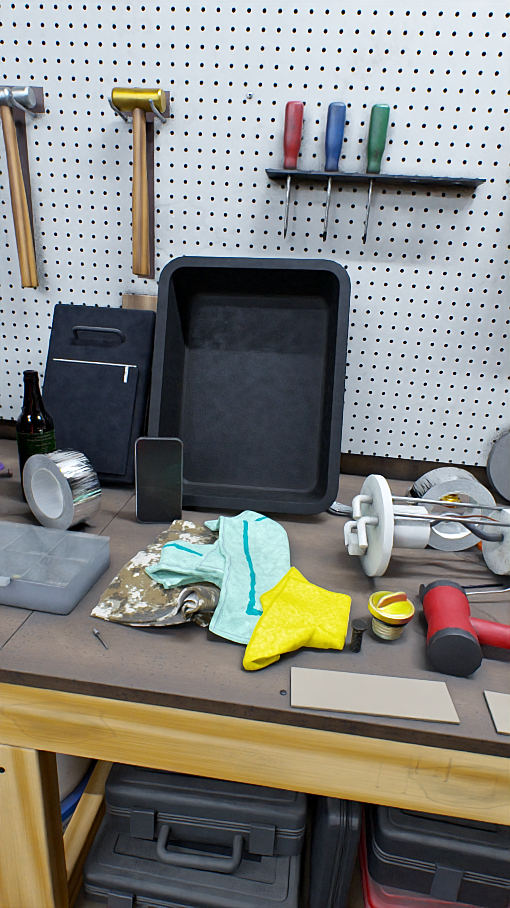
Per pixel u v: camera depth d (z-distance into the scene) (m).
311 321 0.943
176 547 0.663
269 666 0.531
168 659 0.531
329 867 0.642
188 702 0.490
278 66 0.838
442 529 0.806
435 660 0.534
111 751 0.527
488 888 0.660
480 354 0.946
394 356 0.966
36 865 0.603
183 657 0.535
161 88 0.868
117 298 0.993
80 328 0.924
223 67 0.847
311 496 0.893
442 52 0.805
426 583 0.698
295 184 0.891
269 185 0.919
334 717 0.475
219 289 0.947
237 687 0.501
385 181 0.862
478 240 0.885
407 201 0.879
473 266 0.899
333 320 0.886
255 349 0.952
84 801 0.844
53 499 0.796
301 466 0.936
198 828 0.706
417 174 0.864
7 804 0.574
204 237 0.938
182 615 0.551
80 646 0.541
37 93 0.893
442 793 0.491
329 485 0.834
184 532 0.779
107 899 0.685
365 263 0.919
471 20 0.788
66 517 0.738
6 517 0.801
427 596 0.606
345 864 0.636
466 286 0.911
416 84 0.823
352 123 0.851
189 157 0.897
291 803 0.697
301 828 0.697
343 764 0.494
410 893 0.687
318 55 0.826
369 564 0.690
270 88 0.849
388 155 0.860
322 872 0.647
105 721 0.514
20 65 0.882
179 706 0.493
